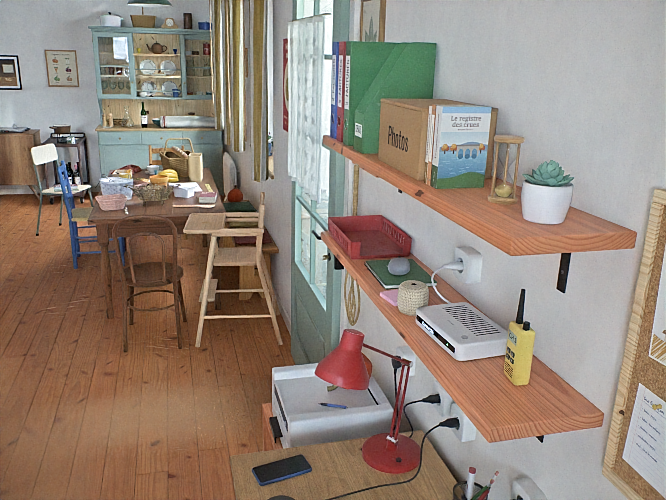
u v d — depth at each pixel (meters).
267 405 2.326
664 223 0.937
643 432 1.002
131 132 7.555
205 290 3.847
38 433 3.036
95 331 4.140
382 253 1.952
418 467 1.701
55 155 6.294
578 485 1.197
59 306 4.521
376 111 1.692
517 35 1.322
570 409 1.117
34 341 3.977
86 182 7.998
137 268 4.019
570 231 0.998
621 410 1.043
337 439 1.953
